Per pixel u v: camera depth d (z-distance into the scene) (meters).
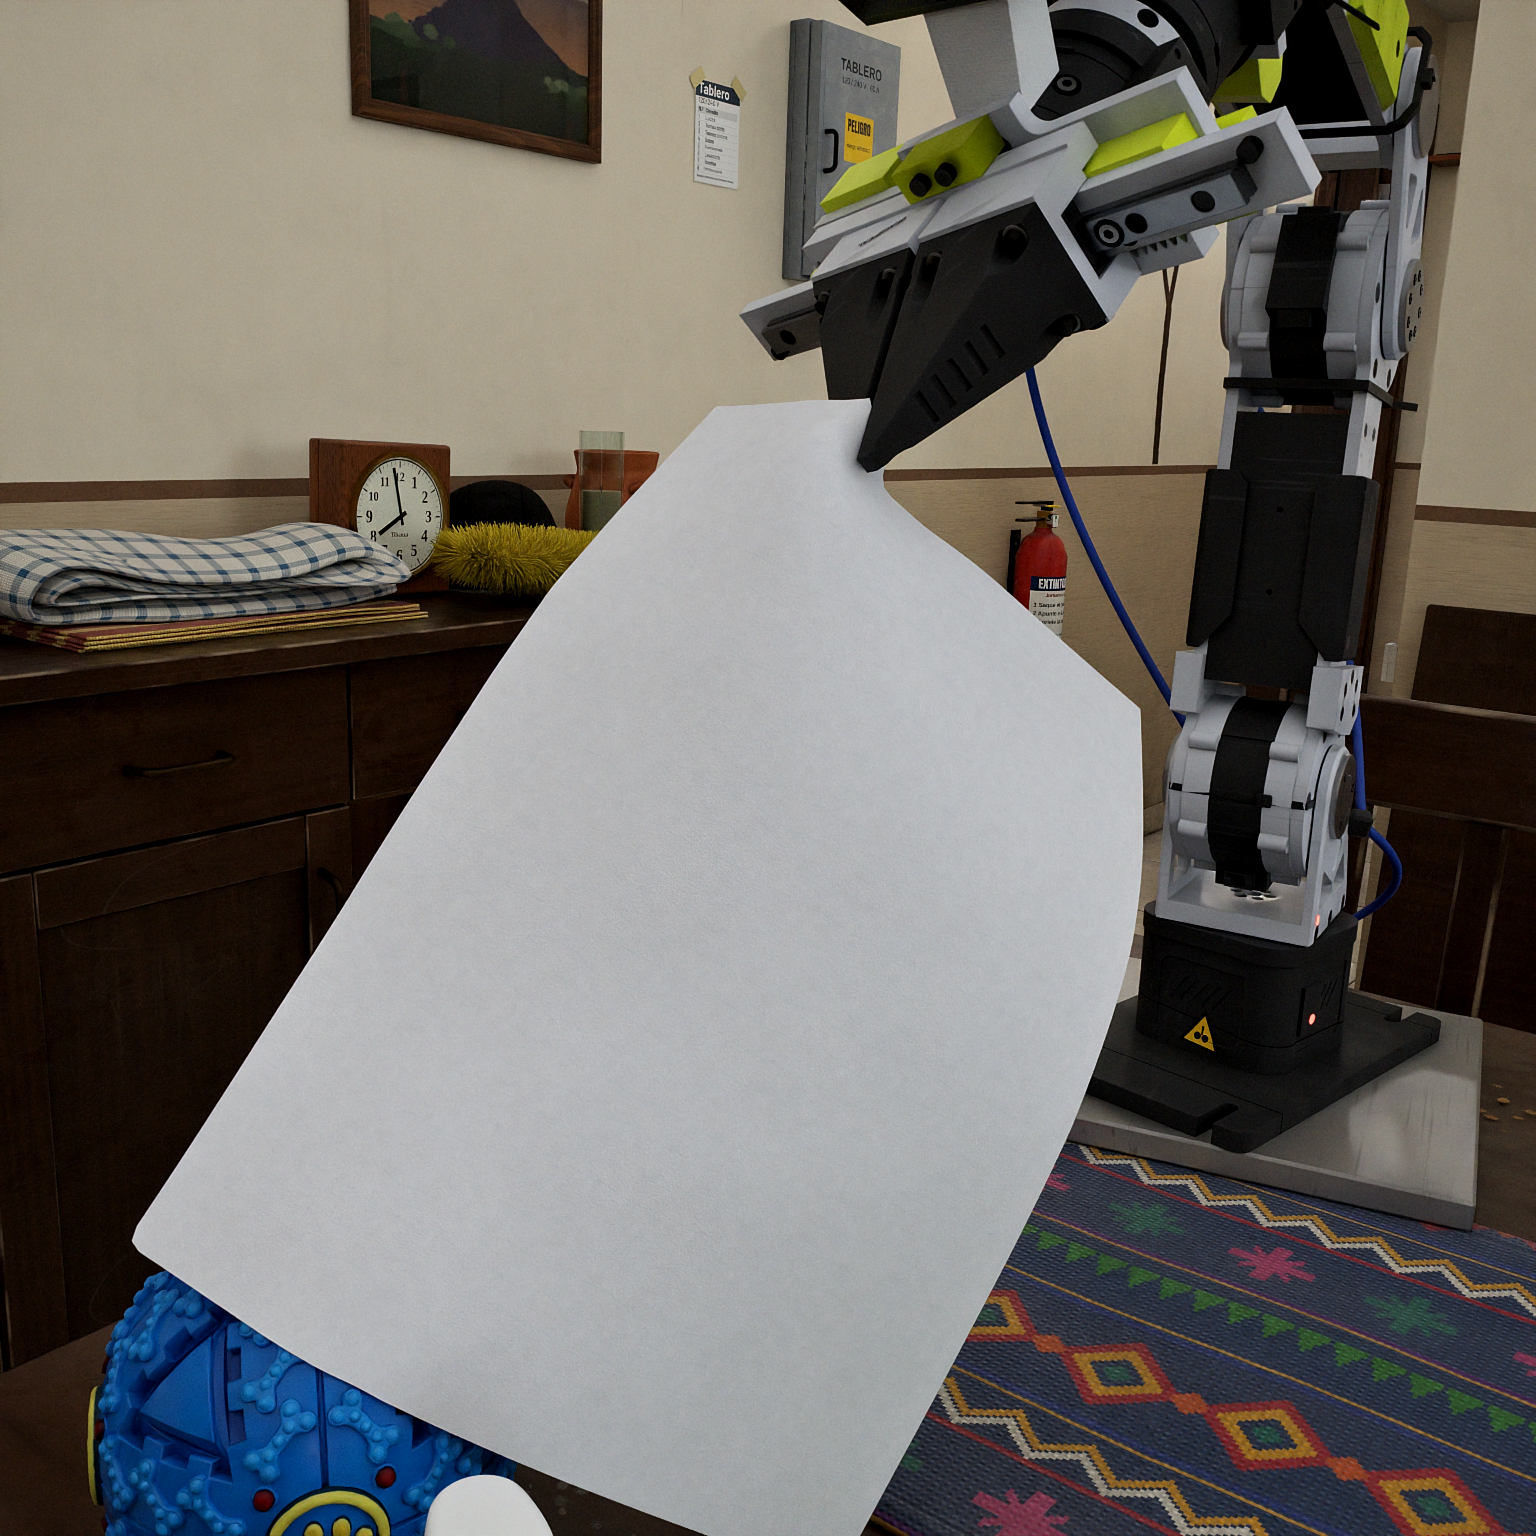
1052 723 0.442
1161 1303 0.597
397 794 1.660
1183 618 4.105
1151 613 3.943
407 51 1.927
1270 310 0.686
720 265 2.458
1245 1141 0.687
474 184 2.055
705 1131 0.400
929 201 0.434
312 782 1.547
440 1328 0.389
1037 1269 0.618
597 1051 0.399
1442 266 5.073
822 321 0.443
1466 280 2.149
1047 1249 0.633
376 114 1.897
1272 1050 0.744
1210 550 0.727
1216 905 0.759
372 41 1.886
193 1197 0.400
